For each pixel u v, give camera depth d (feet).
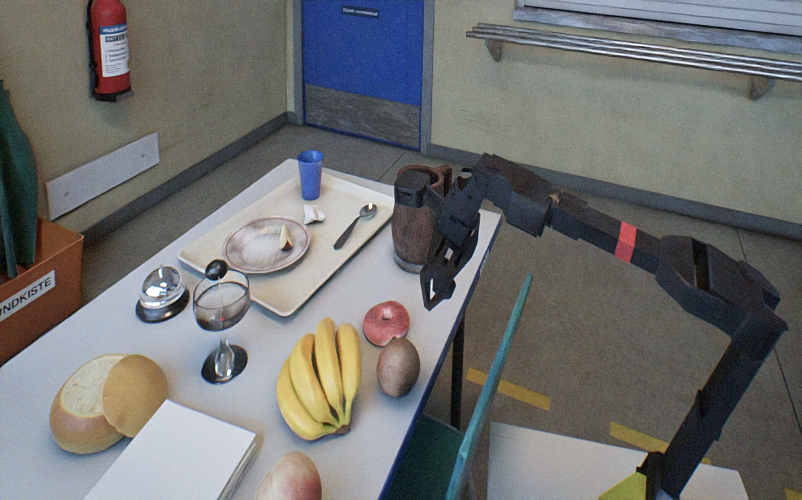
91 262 7.659
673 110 9.265
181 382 2.815
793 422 5.604
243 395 2.756
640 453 2.927
